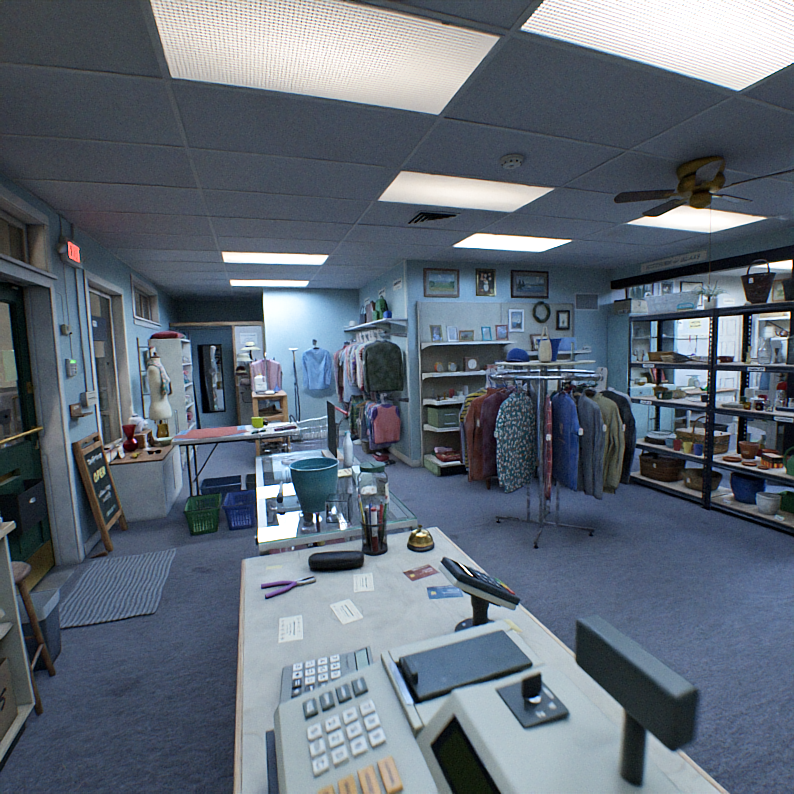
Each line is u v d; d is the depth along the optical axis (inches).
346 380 268.38
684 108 78.53
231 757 61.97
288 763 18.95
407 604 40.05
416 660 22.91
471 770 16.08
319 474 58.29
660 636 85.28
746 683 71.53
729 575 106.32
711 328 144.24
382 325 238.12
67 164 93.06
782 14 54.04
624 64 65.39
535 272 232.50
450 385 220.59
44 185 103.39
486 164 103.10
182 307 330.69
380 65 64.99
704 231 168.12
